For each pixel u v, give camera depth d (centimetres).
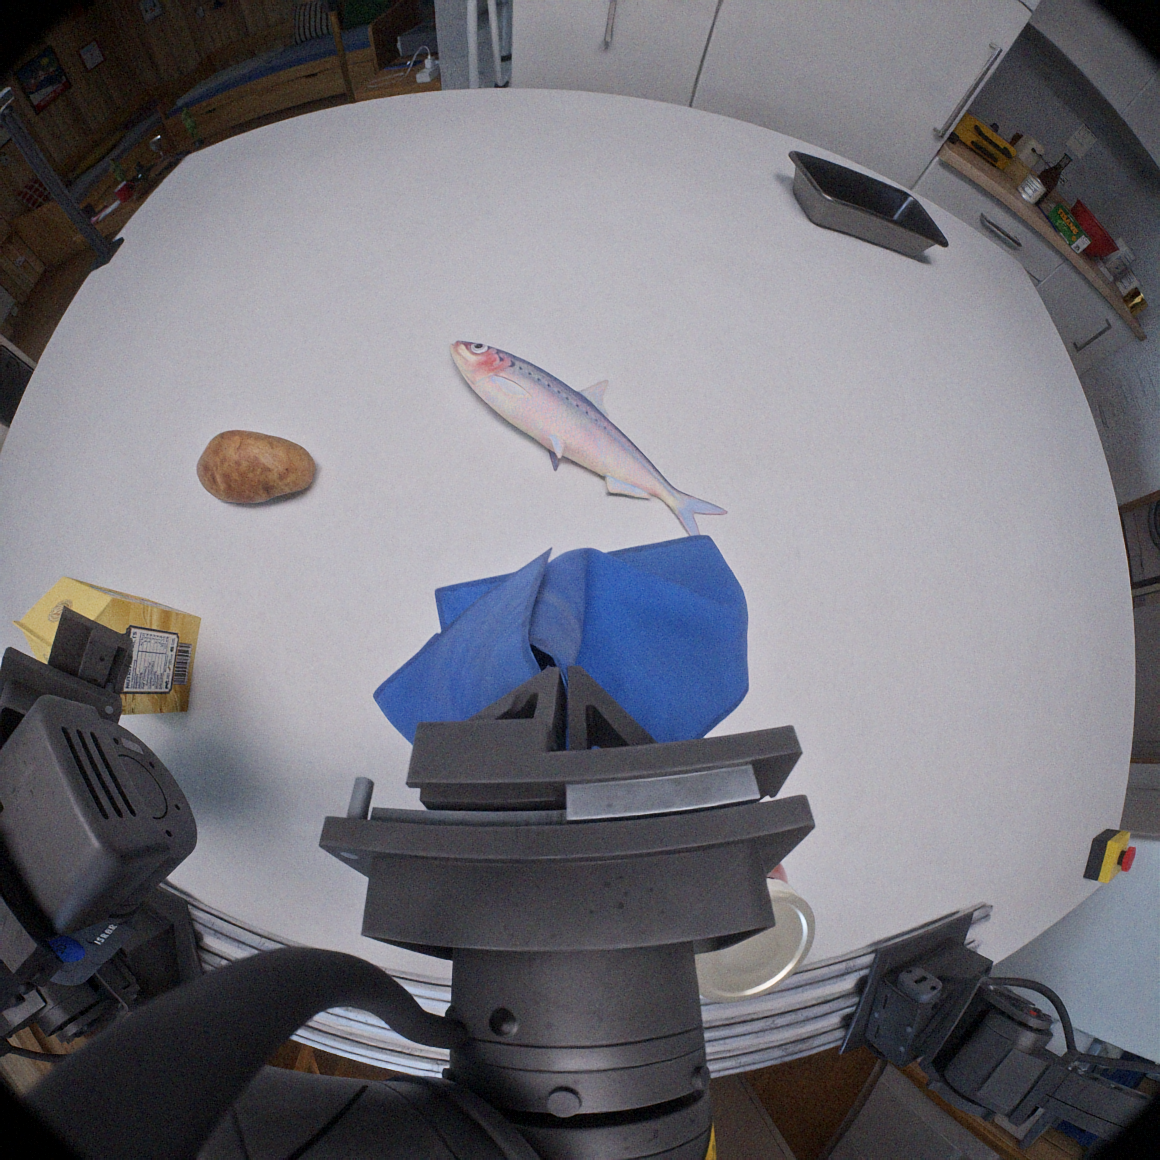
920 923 28.7
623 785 9.0
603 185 41.7
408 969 25.3
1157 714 101.4
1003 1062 8.6
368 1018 22.1
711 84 56.4
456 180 40.4
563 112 46.1
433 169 40.8
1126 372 73.5
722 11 37.1
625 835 7.9
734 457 35.4
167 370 32.7
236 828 26.0
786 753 8.9
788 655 32.7
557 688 13.3
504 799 9.7
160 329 33.7
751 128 50.3
